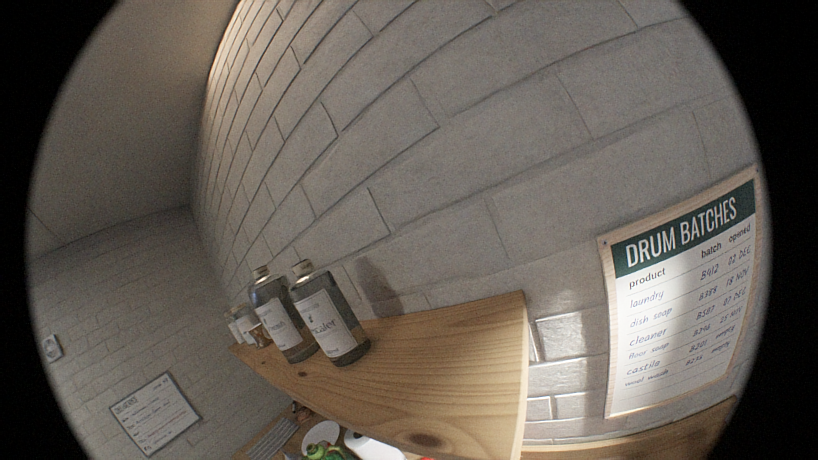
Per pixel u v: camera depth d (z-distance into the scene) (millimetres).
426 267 320
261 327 590
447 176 258
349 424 164
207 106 604
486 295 285
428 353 226
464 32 176
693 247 102
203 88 588
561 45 129
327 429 777
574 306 221
